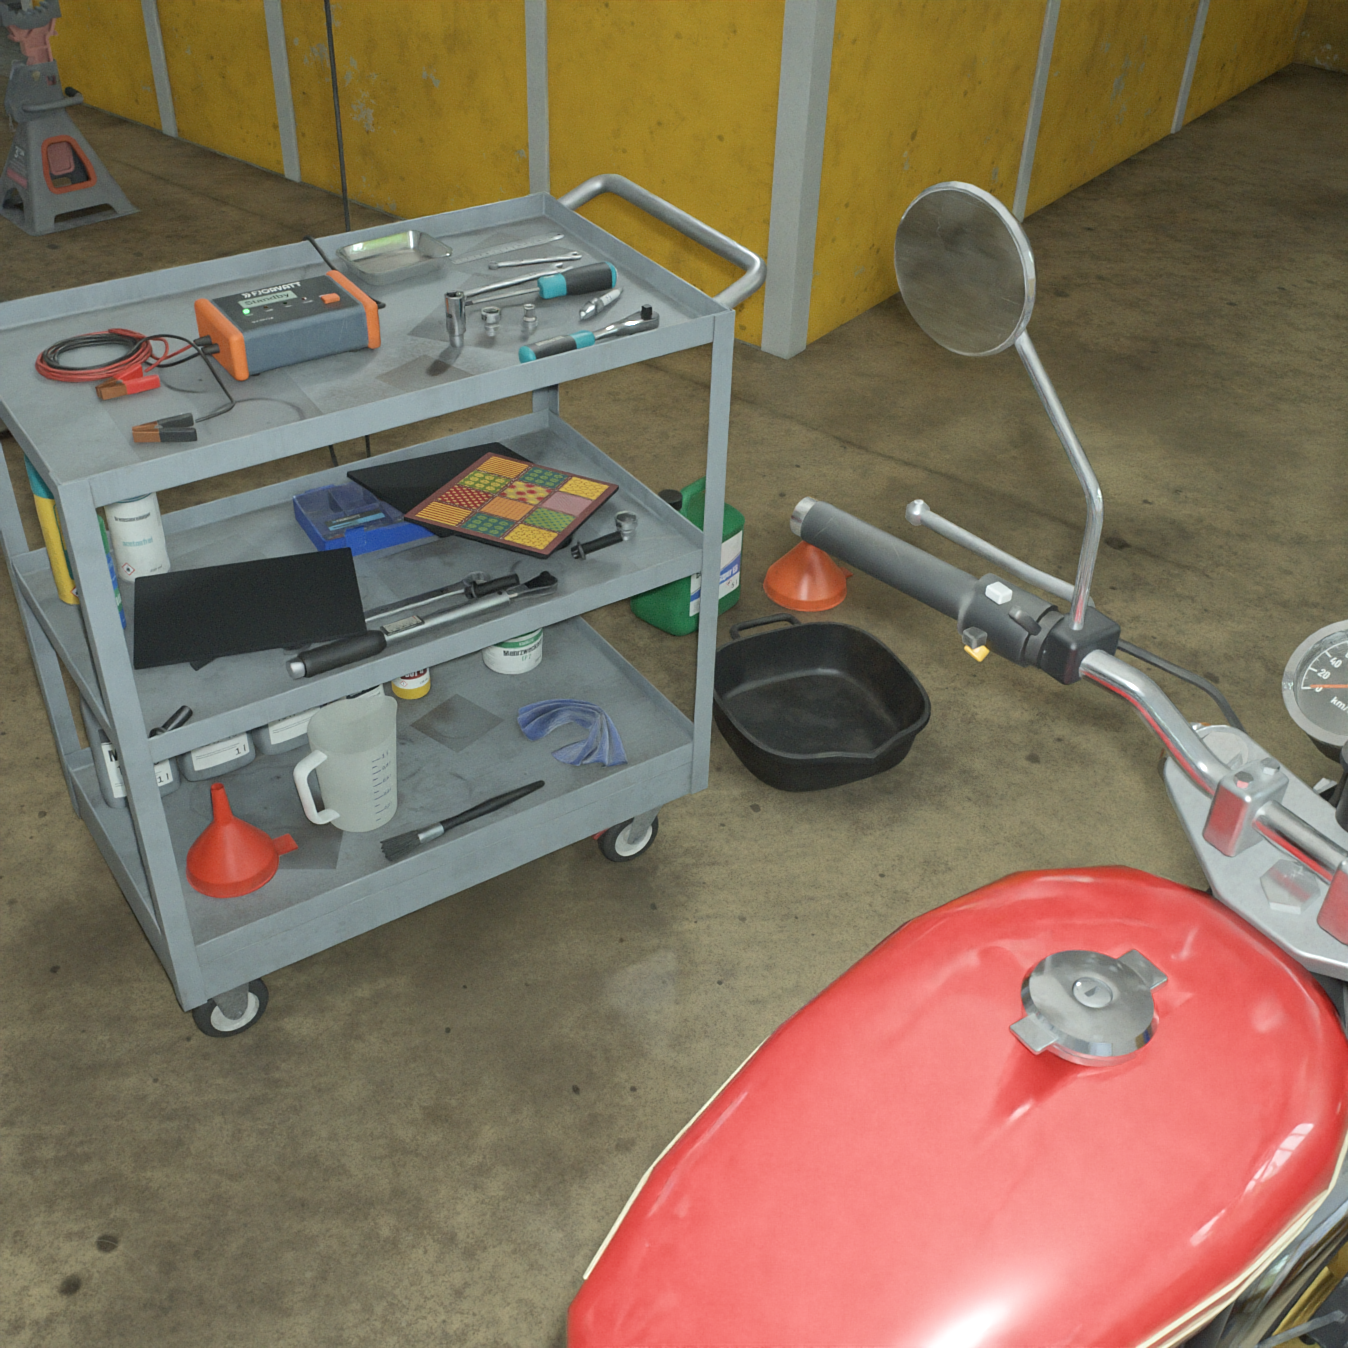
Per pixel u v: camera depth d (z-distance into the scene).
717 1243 0.843
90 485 1.516
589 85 3.761
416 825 2.140
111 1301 1.787
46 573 2.012
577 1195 1.917
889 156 3.790
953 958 0.915
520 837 2.149
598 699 2.374
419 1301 1.799
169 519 2.084
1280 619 2.959
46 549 2.006
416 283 1.967
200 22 4.542
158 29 4.665
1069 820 2.490
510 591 1.981
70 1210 1.878
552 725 2.307
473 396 1.716
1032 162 4.420
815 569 2.920
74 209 4.273
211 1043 2.083
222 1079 2.037
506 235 2.100
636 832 2.339
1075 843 2.448
